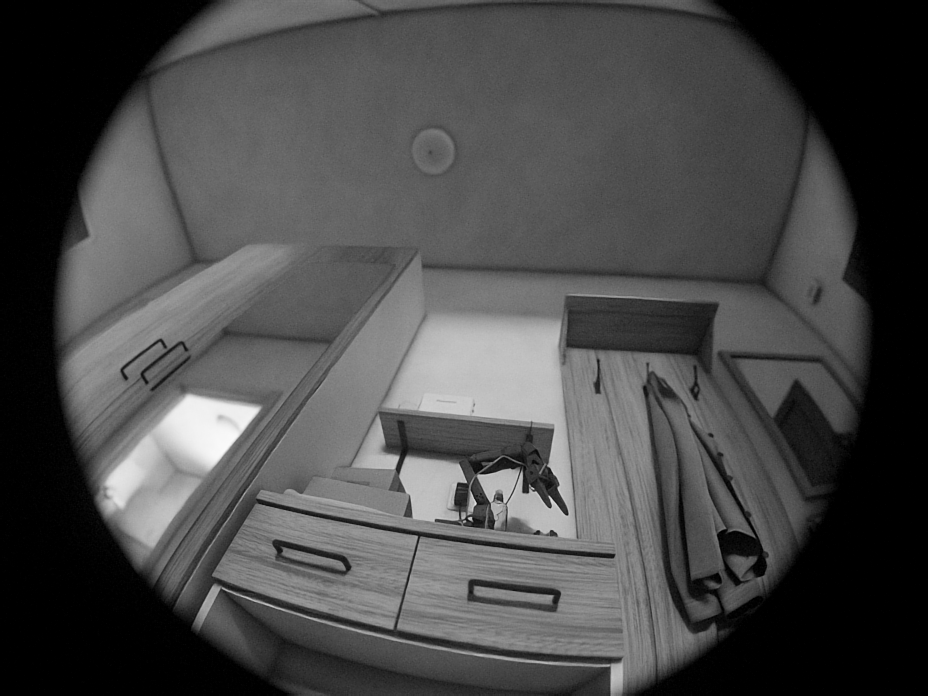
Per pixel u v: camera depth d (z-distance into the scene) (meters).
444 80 1.894
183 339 1.074
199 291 1.384
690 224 2.082
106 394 0.842
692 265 2.211
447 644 0.463
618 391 1.357
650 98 1.773
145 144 2.193
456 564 0.546
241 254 1.746
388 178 2.237
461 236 2.365
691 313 1.435
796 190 1.826
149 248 2.361
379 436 1.227
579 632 0.452
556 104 1.873
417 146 2.046
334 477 0.857
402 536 0.588
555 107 1.882
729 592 0.662
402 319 1.537
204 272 1.562
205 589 0.518
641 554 0.835
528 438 0.988
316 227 2.496
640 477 1.031
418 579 0.527
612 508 0.952
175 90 2.087
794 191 1.846
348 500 0.762
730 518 0.726
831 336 1.552
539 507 0.988
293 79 1.989
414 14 1.733
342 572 0.534
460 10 1.695
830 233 1.557
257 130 2.183
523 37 1.723
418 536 0.600
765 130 1.724
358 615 0.479
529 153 2.033
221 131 2.214
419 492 1.041
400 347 1.534
